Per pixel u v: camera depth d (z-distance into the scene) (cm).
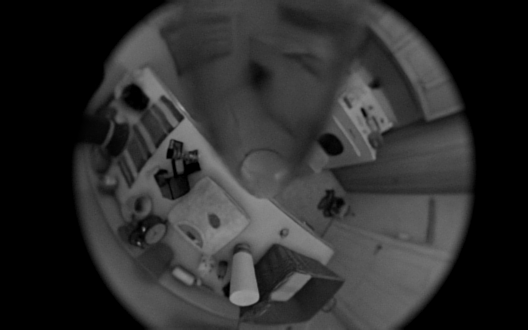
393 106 63.4
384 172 88.0
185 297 15.6
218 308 19.9
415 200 57.0
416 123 47.7
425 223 34.3
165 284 14.2
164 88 28.7
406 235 47.6
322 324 26.8
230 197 35.7
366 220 107.1
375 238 78.3
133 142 22.5
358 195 150.3
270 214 40.7
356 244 95.0
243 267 21.9
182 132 32.6
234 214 33.7
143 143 24.9
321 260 46.2
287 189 141.8
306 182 152.5
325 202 157.3
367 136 74.9
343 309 39.4
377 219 93.1
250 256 29.2
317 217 152.8
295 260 31.1
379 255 60.6
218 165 36.7
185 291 18.0
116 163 17.1
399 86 43.1
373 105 73.6
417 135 44.6
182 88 66.2
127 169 20.6
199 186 31.1
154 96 26.7
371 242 79.7
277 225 41.0
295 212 141.9
